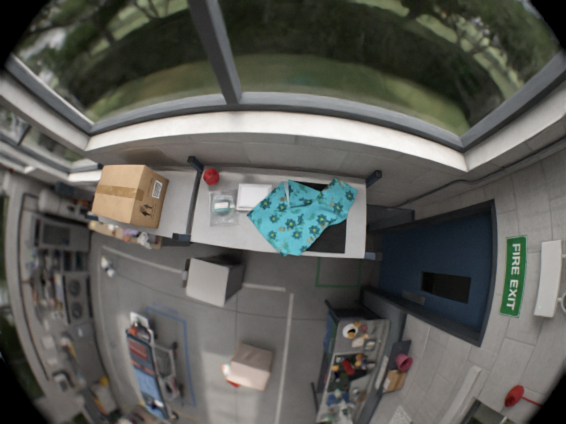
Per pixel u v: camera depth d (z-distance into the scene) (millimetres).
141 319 2143
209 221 825
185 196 848
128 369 2013
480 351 410
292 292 2487
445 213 1032
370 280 2508
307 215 809
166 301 2419
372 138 609
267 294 2481
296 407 2036
